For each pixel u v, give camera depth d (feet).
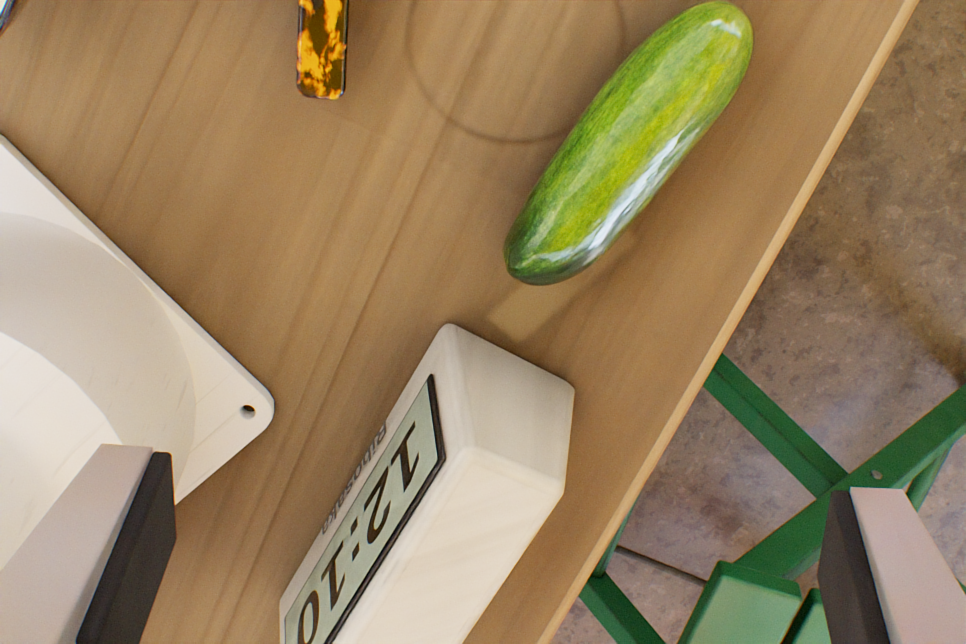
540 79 1.535
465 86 1.541
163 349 1.599
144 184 1.598
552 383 1.637
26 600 0.444
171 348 1.618
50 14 1.525
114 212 1.612
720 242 1.598
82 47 1.538
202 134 1.572
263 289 1.642
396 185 1.587
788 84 1.525
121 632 0.474
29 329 1.423
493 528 1.490
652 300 1.628
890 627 0.460
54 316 1.462
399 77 1.540
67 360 1.427
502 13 1.508
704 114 1.445
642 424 1.689
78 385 1.416
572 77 1.532
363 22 1.518
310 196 1.596
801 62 1.515
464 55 1.528
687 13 1.437
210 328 1.663
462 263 1.620
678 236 1.597
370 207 1.598
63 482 1.444
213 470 1.715
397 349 1.664
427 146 1.568
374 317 1.650
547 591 1.785
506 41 1.520
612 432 1.695
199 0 1.514
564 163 1.490
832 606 0.516
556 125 1.554
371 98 1.550
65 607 0.442
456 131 1.561
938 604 0.463
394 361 1.670
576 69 1.529
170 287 1.645
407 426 1.597
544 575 1.776
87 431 1.434
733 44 1.420
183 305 1.653
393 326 1.653
